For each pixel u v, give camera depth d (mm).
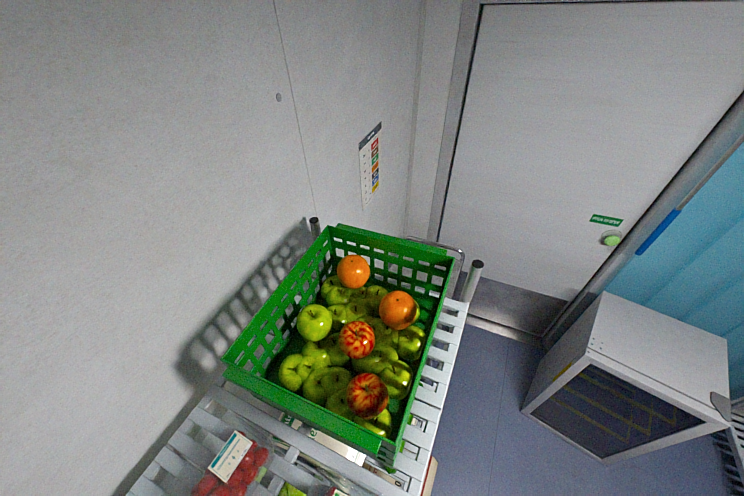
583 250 1644
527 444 1802
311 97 709
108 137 367
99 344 425
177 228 486
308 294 685
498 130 1418
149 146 412
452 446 1817
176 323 537
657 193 1314
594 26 1056
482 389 2041
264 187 648
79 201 358
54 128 321
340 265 644
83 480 460
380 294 680
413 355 585
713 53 982
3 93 282
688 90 1063
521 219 1678
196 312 572
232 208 581
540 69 1200
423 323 677
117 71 356
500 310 2254
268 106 593
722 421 1099
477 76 1308
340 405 516
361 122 989
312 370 561
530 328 2246
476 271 640
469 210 1784
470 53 1225
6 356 337
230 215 582
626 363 1268
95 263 392
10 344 337
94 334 415
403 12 1048
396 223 1801
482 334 2332
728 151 1009
